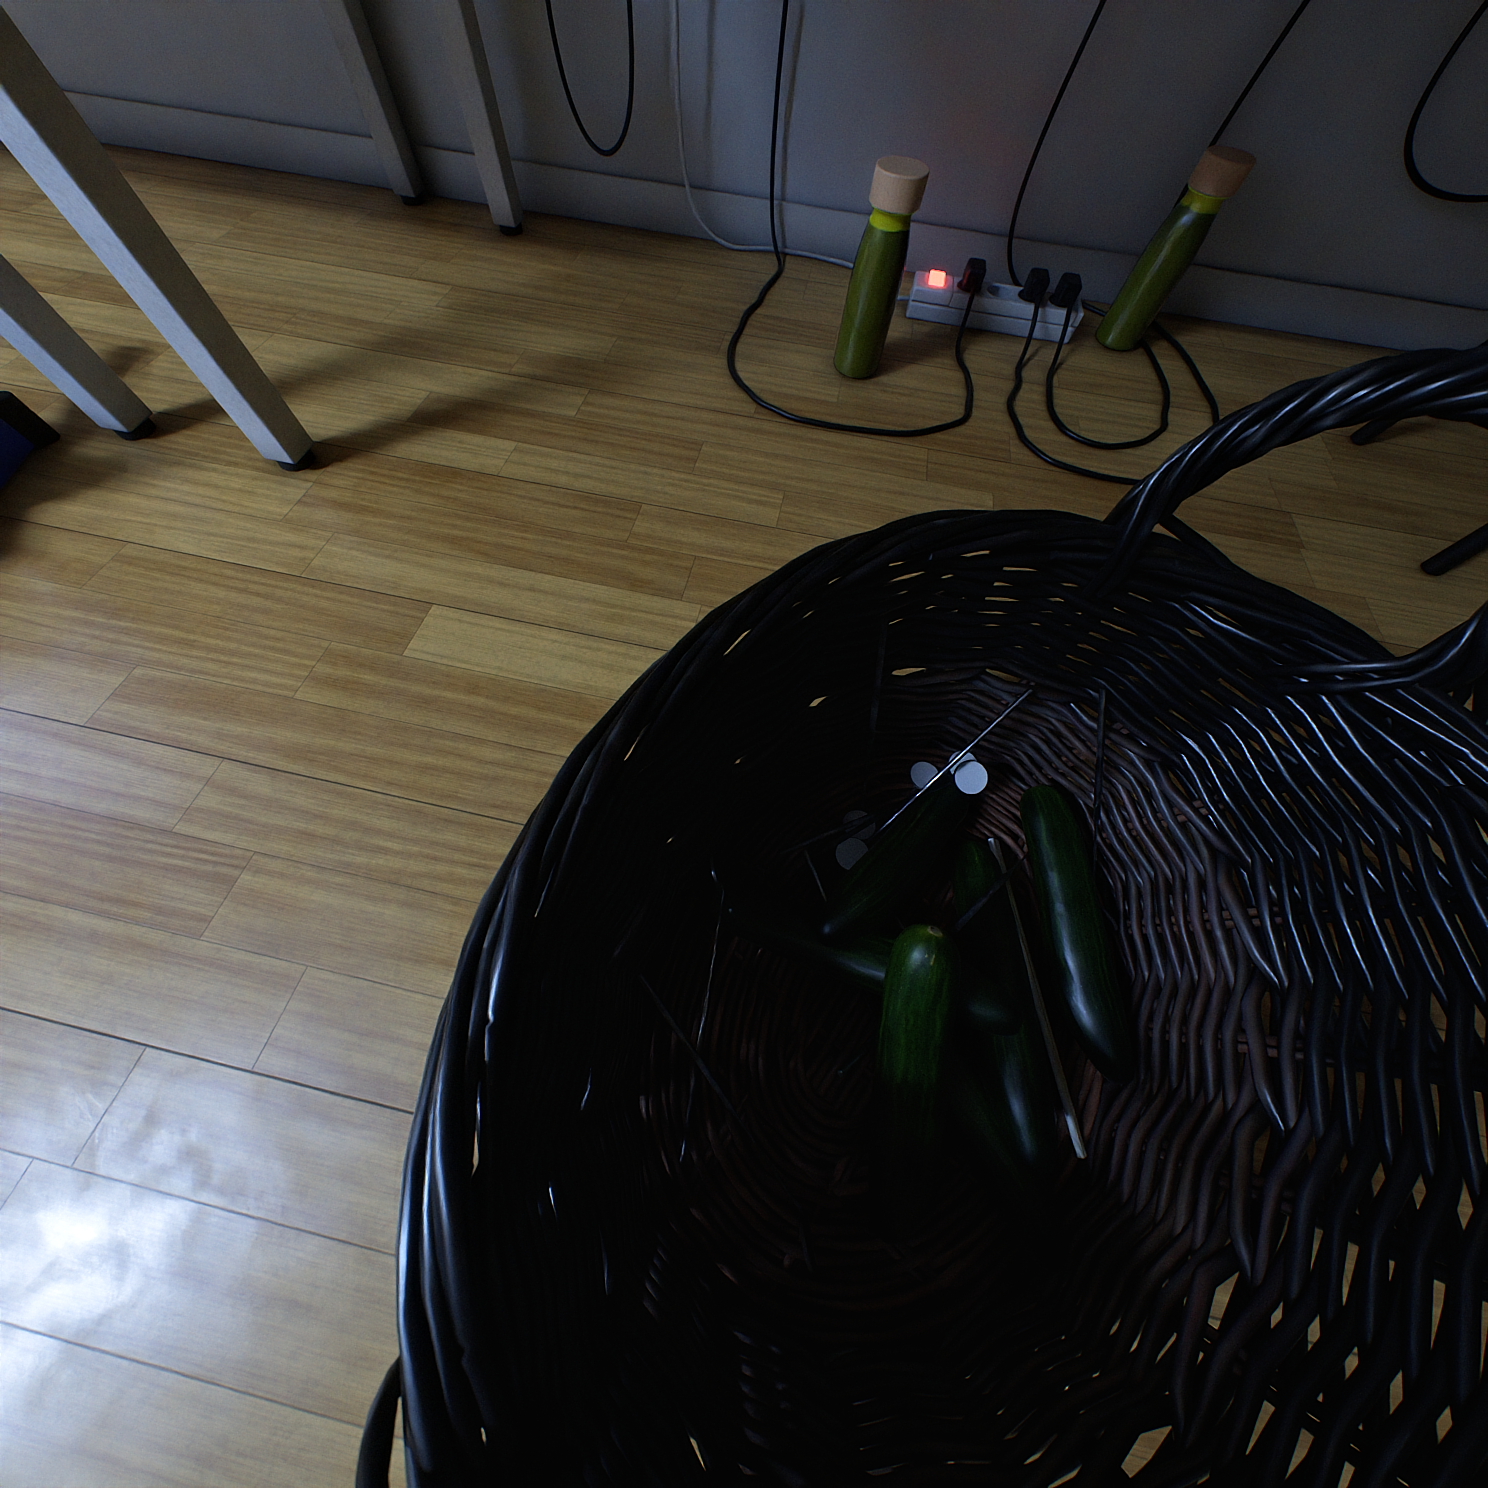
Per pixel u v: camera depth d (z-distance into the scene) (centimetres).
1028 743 40.1
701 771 27.4
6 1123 31.1
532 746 43.9
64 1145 30.7
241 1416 26.3
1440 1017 37.7
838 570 24.1
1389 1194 20.4
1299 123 65.9
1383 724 24.0
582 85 75.8
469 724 44.5
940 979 23.8
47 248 76.3
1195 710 29.7
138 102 87.5
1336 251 74.8
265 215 84.2
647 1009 35.0
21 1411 26.0
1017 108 69.5
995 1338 26.5
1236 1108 27.0
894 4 64.4
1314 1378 18.8
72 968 34.9
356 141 86.0
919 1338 28.6
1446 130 64.2
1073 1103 32.8
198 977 35.0
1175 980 33.4
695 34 69.6
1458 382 16.8
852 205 81.0
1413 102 63.0
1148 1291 24.4
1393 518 63.1
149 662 45.8
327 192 89.0
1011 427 67.8
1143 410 71.1
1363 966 24.4
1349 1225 21.0
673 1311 23.6
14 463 54.9
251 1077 32.7
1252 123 66.7
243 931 36.4
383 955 36.2
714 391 68.2
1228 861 31.2
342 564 51.9
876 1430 23.3
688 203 84.2
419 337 70.6
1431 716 22.0
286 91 83.0
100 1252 28.8
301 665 46.4
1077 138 70.7
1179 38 62.4
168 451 58.1
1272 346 80.7
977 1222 30.4
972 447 65.5
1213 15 60.7
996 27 64.4
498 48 74.3
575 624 49.9
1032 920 38.1
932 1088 25.1
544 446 61.6
